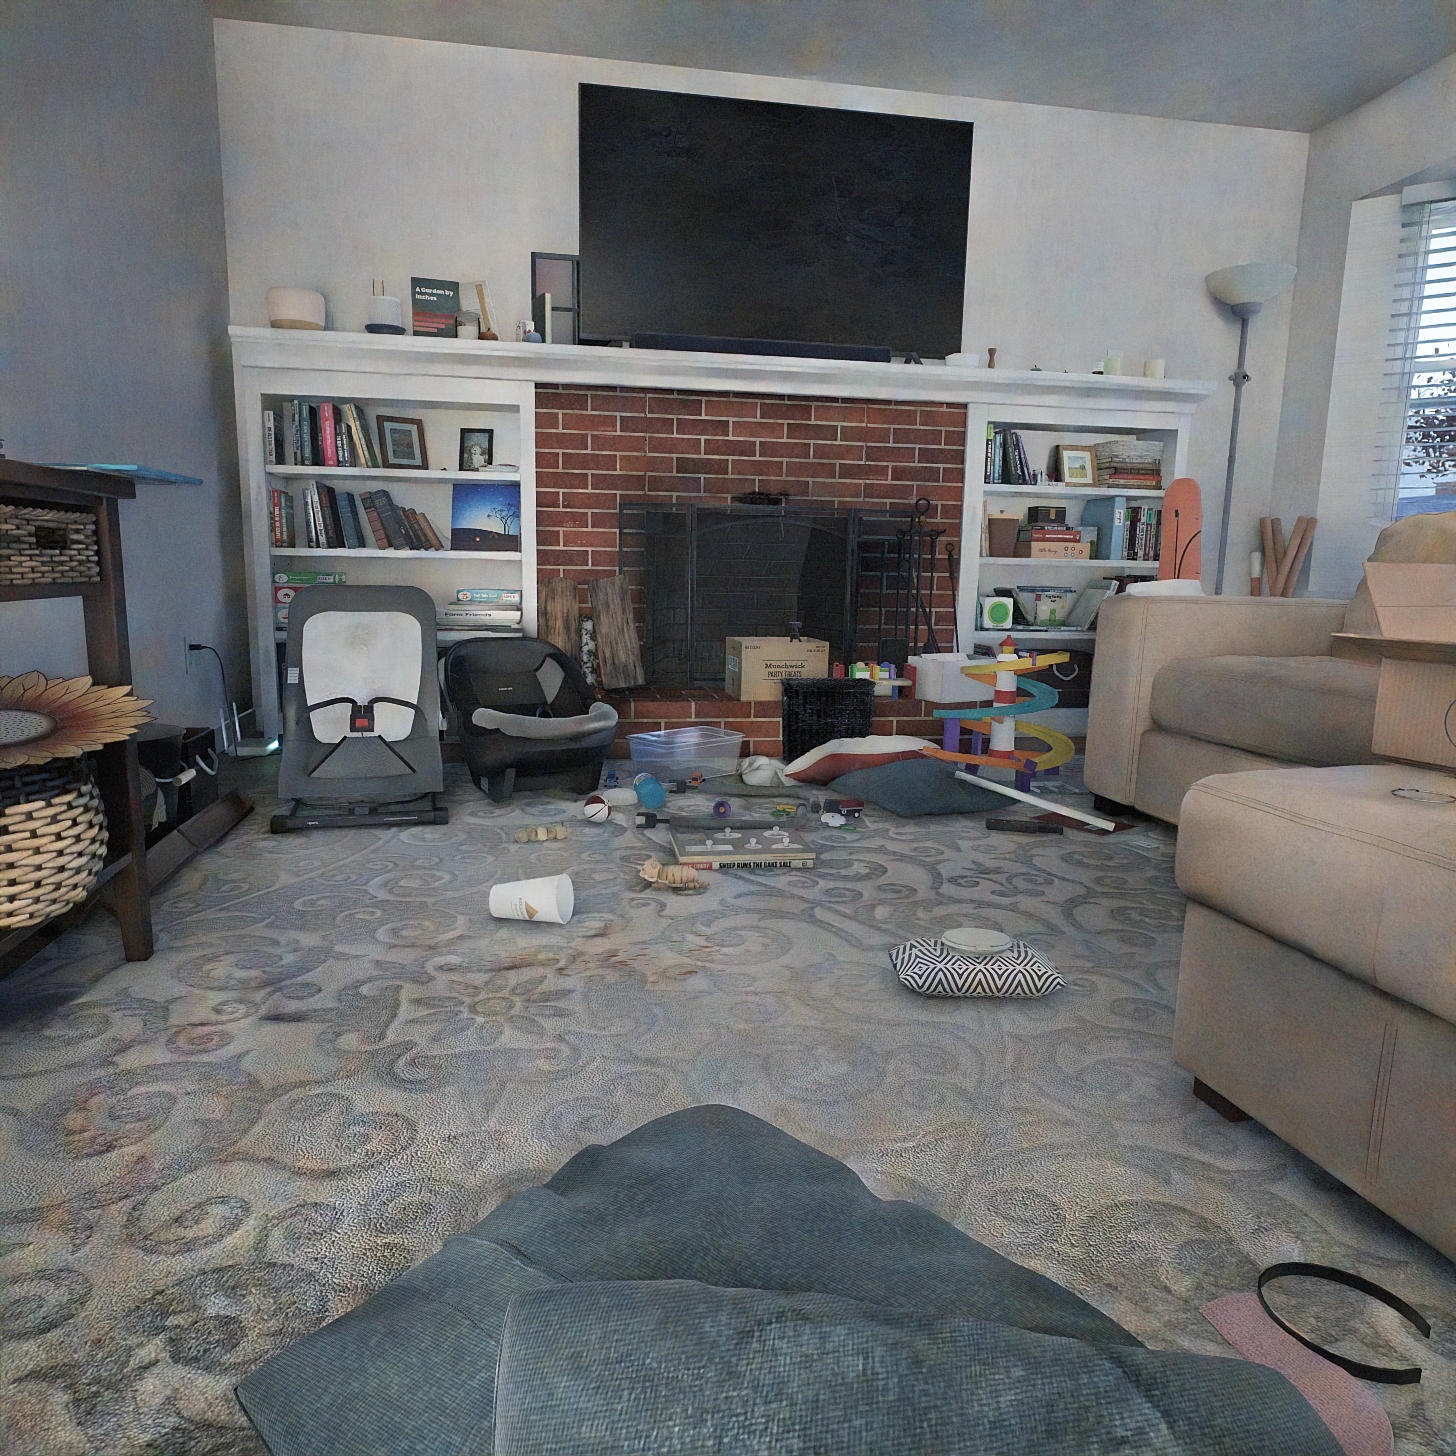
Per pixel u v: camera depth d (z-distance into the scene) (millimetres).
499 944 1730
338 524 3566
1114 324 4129
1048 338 4091
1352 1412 790
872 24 3371
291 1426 660
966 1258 798
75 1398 788
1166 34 3397
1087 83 3750
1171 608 2535
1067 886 2109
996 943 1553
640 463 3617
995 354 4065
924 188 3735
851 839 2437
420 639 2787
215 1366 822
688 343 3472
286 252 3568
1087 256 4063
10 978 1554
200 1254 952
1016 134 3934
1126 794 2609
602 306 3611
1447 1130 911
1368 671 2102
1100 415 3860
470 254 3671
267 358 3312
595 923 1840
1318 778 1159
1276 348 4268
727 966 1656
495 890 1843
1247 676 2231
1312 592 4119
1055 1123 1207
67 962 1619
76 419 2396
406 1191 1053
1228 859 1130
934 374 3615
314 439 3482
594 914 1886
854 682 3436
